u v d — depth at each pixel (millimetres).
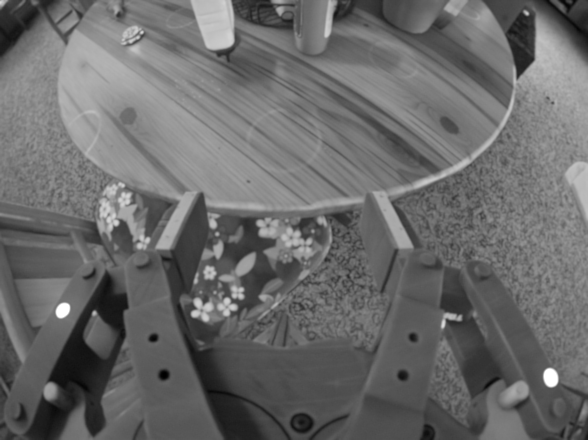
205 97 284
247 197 255
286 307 1225
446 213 1349
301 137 272
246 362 50
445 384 1118
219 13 195
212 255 496
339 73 295
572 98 1710
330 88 289
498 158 1450
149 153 266
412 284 67
